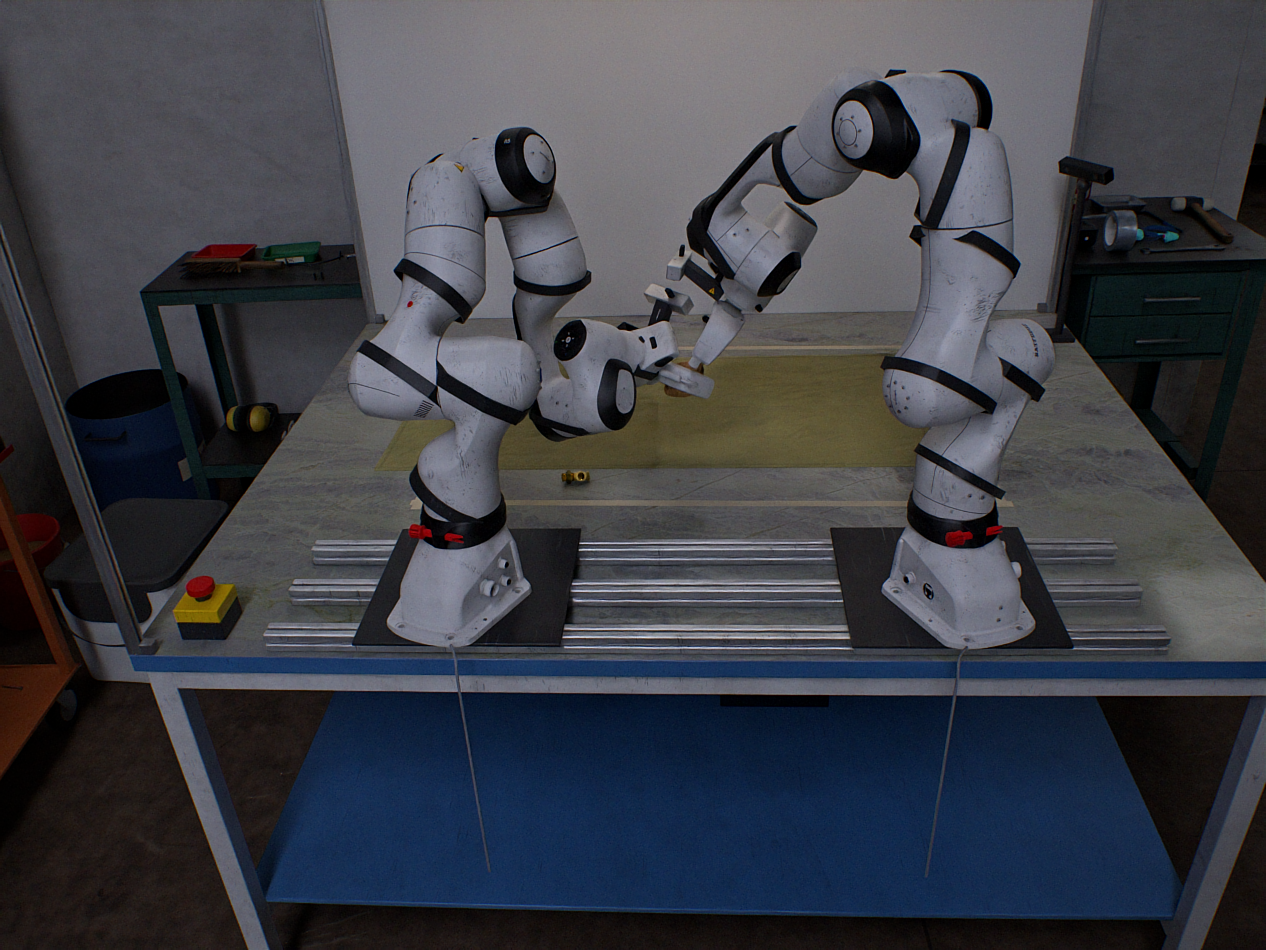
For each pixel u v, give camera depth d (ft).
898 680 4.809
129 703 8.765
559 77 7.567
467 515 4.773
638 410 6.978
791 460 6.320
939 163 4.055
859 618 4.795
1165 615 4.901
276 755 8.176
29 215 10.830
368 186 8.057
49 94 10.208
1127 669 4.660
